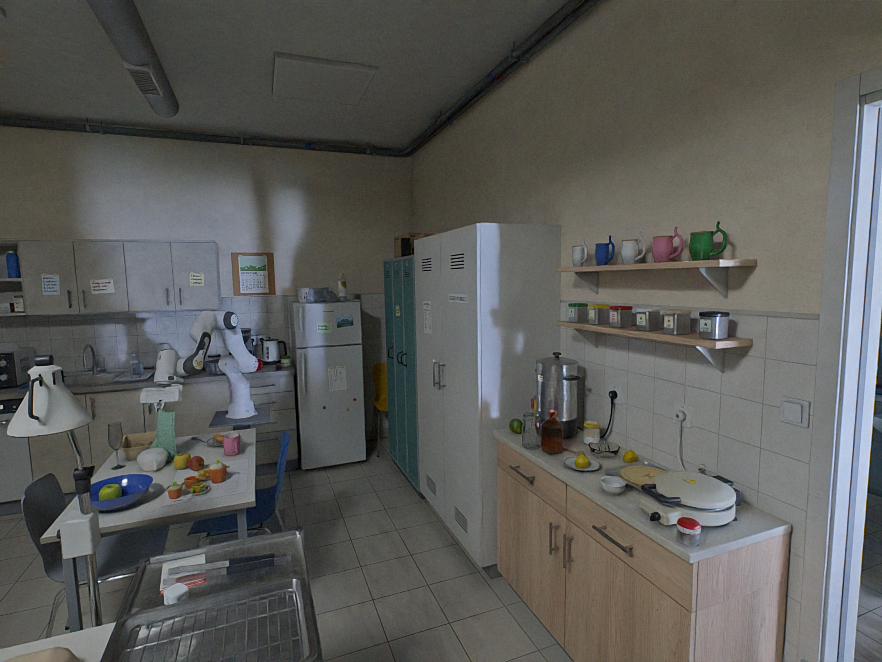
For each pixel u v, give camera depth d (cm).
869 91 121.4
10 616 232.0
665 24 180.2
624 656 159.8
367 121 382.0
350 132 409.4
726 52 158.0
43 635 218.9
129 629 103.8
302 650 96.0
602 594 168.8
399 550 282.4
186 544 293.2
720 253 164.1
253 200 421.3
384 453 441.3
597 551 170.1
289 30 241.8
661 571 142.5
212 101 334.0
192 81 300.4
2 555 284.9
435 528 306.6
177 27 237.0
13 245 355.5
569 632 189.2
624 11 199.1
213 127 389.6
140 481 197.1
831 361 132.9
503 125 298.7
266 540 141.1
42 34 241.2
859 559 141.4
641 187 195.7
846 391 131.4
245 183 417.7
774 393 149.3
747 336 156.6
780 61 142.3
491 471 246.3
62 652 108.6
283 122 380.6
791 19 138.8
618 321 193.7
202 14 225.9
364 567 266.3
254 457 235.3
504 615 226.3
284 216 431.9
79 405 127.3
